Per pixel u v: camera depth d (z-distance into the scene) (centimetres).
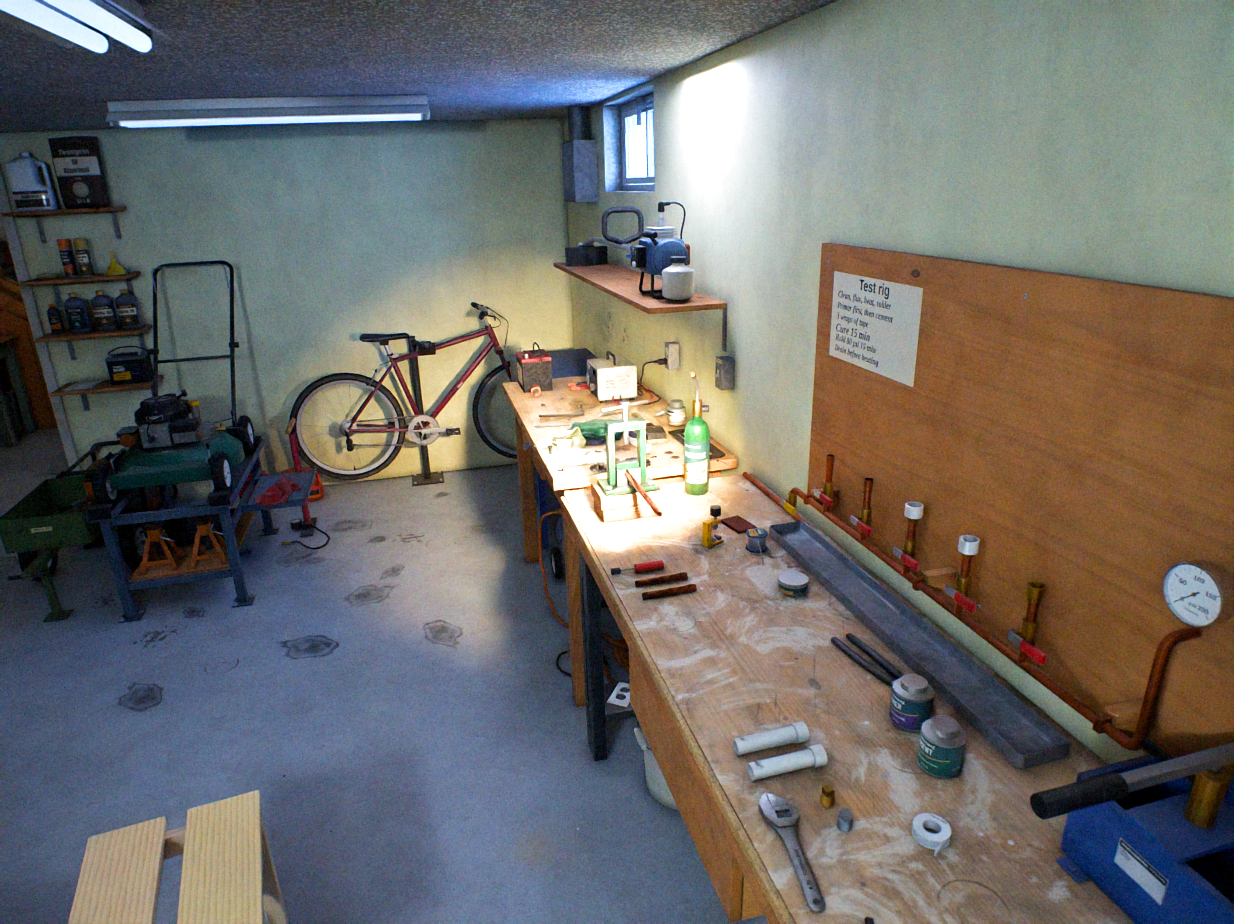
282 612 347.1
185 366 453.3
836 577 181.7
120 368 429.0
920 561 162.0
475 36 200.0
